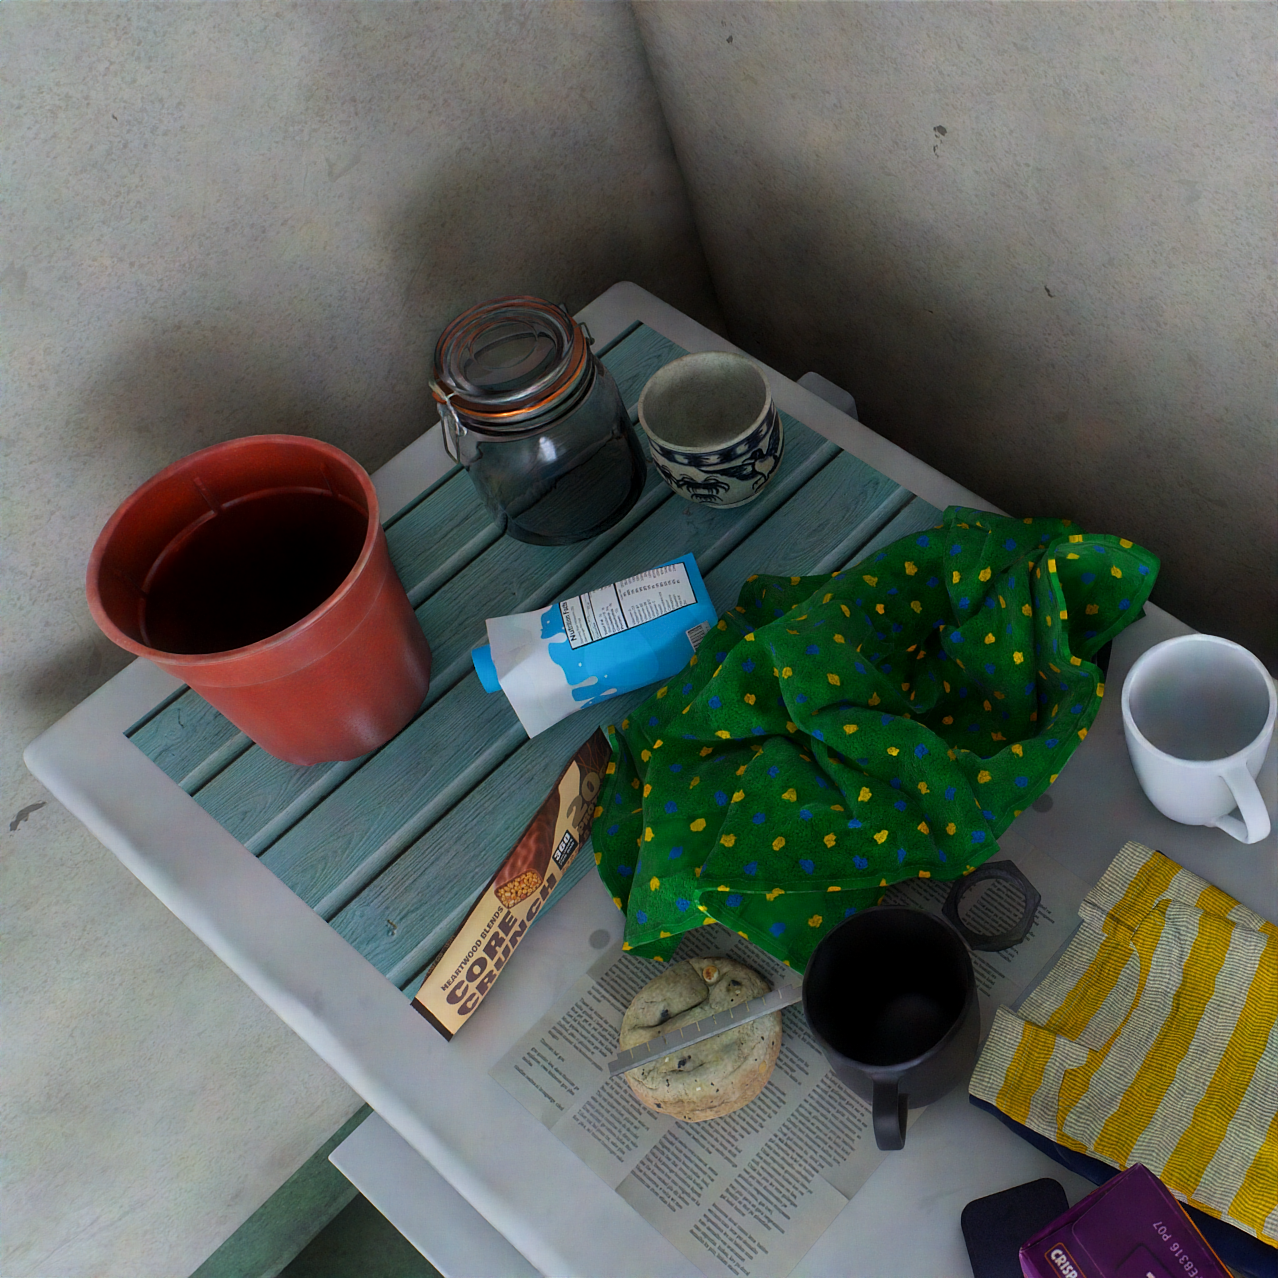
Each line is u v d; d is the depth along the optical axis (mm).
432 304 1240
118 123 980
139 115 988
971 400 1326
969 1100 913
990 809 944
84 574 1116
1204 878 992
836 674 966
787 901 922
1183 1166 858
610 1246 883
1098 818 1018
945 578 1040
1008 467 1363
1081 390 1210
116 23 950
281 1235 1688
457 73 1154
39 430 1038
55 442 1050
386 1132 942
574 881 1005
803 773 952
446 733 1068
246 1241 1644
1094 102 983
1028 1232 830
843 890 929
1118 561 992
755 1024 930
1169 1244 671
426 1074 941
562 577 1136
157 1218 1520
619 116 1295
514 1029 954
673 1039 922
